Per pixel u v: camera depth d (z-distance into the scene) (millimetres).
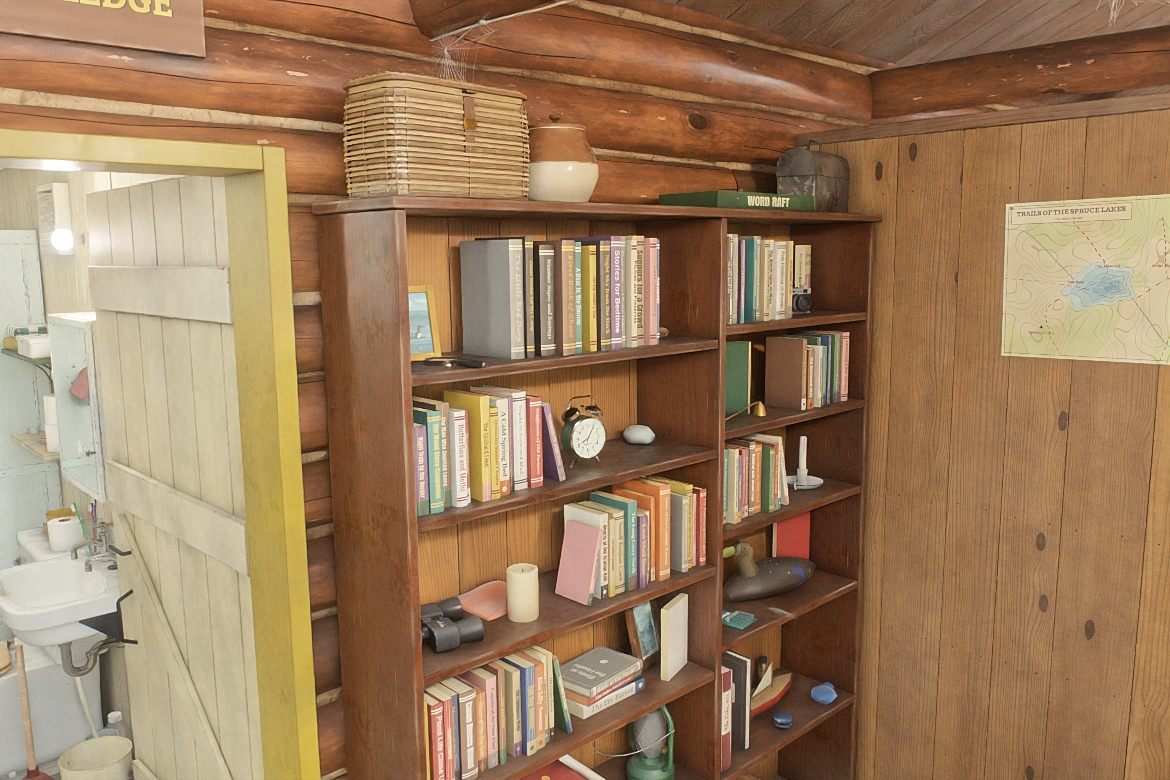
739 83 2634
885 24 2893
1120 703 2305
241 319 1830
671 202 2324
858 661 2816
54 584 3077
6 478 3567
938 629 2652
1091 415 2287
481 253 1871
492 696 1877
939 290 2544
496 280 1844
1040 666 2445
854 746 2854
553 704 1989
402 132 1593
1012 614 2487
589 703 2086
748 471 2418
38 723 3286
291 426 1772
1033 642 2452
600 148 2337
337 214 1702
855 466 2739
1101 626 2320
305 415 1793
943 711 2666
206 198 1993
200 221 2028
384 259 1596
